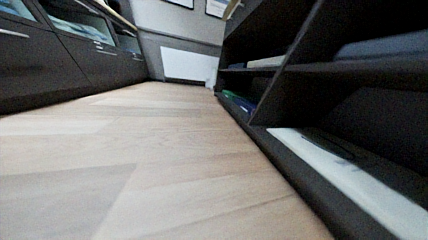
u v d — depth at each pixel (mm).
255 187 283
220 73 1021
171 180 270
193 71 1818
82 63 675
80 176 249
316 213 241
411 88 260
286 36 596
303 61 277
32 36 464
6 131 346
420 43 144
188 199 235
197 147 401
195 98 1123
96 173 261
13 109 450
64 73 582
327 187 212
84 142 348
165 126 511
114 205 208
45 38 505
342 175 229
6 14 399
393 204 182
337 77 257
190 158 346
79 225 178
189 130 507
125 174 268
